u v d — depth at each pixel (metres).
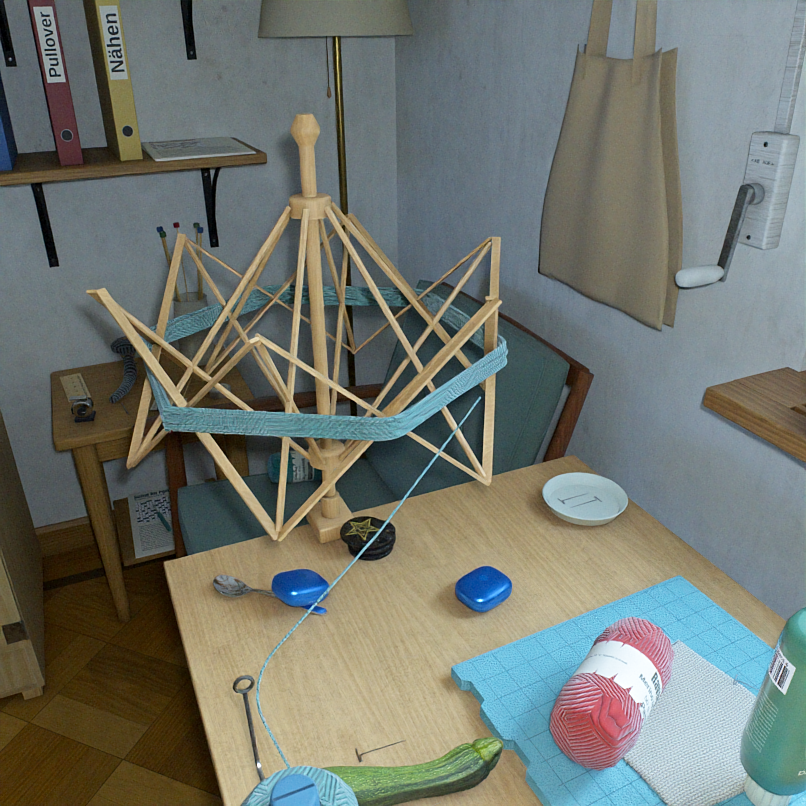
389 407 0.810
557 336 1.500
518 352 1.292
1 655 1.549
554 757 0.632
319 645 0.771
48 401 1.924
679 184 1.077
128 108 1.493
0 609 1.487
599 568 0.877
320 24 1.501
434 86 1.768
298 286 0.735
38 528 2.045
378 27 1.530
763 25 0.933
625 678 0.619
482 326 0.861
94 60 1.609
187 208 1.874
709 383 1.144
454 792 0.609
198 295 1.875
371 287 0.762
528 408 1.253
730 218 1.045
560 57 1.318
